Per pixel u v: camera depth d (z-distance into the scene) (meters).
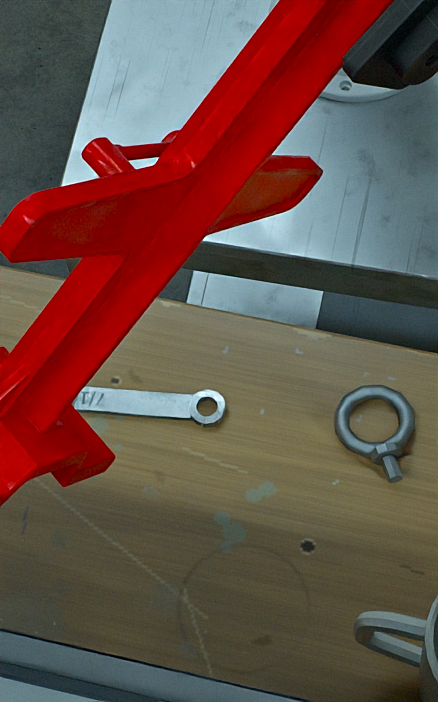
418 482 0.984
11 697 0.549
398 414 0.994
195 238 0.546
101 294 0.561
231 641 0.954
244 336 1.026
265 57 0.509
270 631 0.955
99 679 0.539
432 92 1.220
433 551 0.967
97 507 0.989
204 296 1.822
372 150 1.204
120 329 0.566
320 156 1.204
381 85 0.498
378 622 0.868
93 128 1.224
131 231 0.536
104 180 0.502
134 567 0.973
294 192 0.616
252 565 0.970
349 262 1.170
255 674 0.945
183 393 1.014
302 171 0.599
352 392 0.999
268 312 1.811
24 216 0.476
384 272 1.168
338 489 0.985
